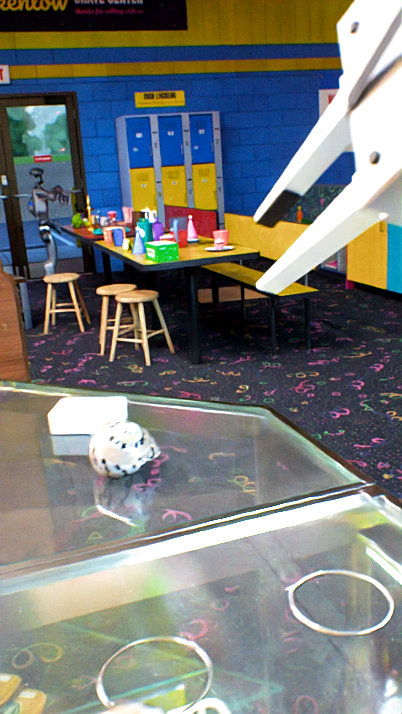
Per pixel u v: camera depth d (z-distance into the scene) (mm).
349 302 5915
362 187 281
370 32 302
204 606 2052
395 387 3779
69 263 8338
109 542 651
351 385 3859
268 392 3840
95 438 776
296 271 367
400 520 666
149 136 7773
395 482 2721
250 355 4567
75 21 7615
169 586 647
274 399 3725
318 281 6947
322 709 1645
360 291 6330
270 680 1082
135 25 7832
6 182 7852
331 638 1881
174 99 8207
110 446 760
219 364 4418
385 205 277
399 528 658
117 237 4810
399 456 2944
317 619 1961
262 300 6239
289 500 706
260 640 1892
